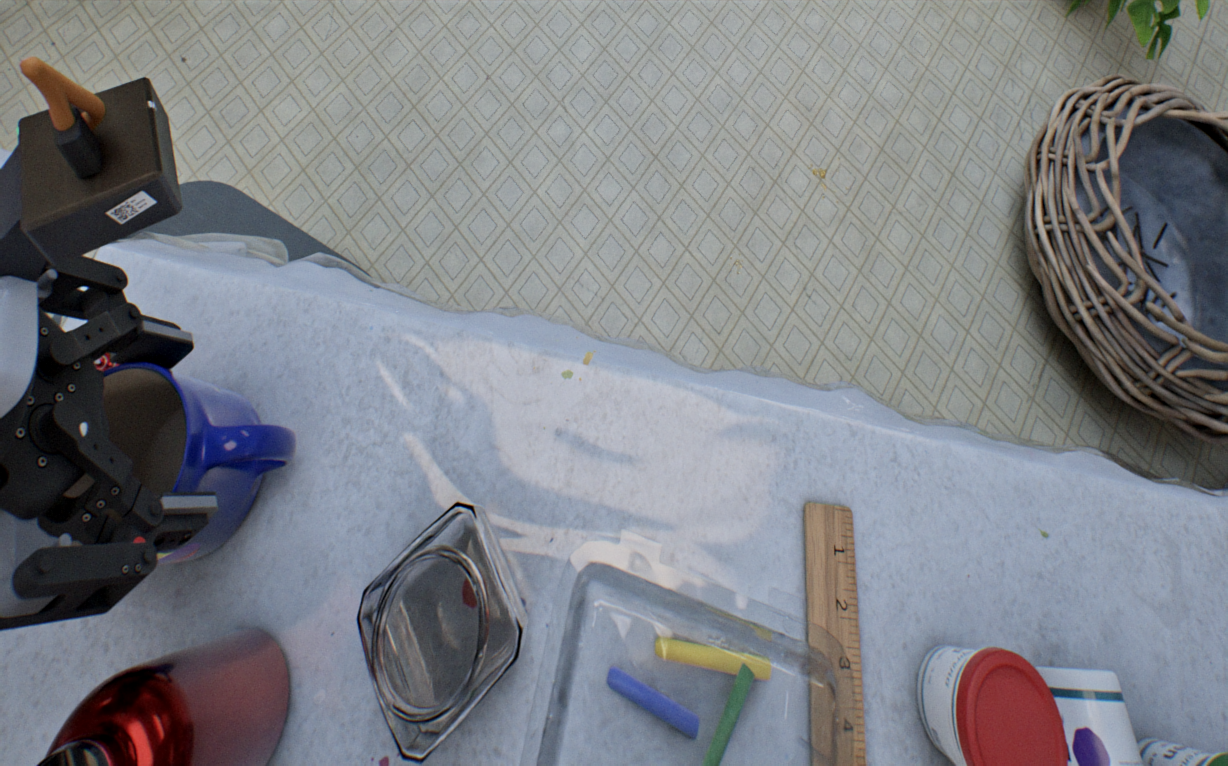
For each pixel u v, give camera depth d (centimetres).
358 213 123.1
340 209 123.1
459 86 135.3
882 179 136.7
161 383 39.8
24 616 26.1
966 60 150.5
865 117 142.1
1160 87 129.2
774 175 134.6
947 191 137.1
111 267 36.1
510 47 140.0
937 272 130.0
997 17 156.3
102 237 23.7
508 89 136.2
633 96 138.4
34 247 23.2
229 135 126.5
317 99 131.1
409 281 119.3
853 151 138.6
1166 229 134.9
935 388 121.2
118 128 24.2
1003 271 131.5
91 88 127.4
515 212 126.2
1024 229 123.0
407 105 132.5
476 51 138.9
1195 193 132.3
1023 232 135.2
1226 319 124.4
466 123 132.3
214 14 136.1
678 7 148.3
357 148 128.0
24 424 28.0
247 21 136.2
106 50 130.7
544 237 124.9
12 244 22.7
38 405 28.9
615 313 120.7
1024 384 123.2
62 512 29.9
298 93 131.2
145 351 37.1
